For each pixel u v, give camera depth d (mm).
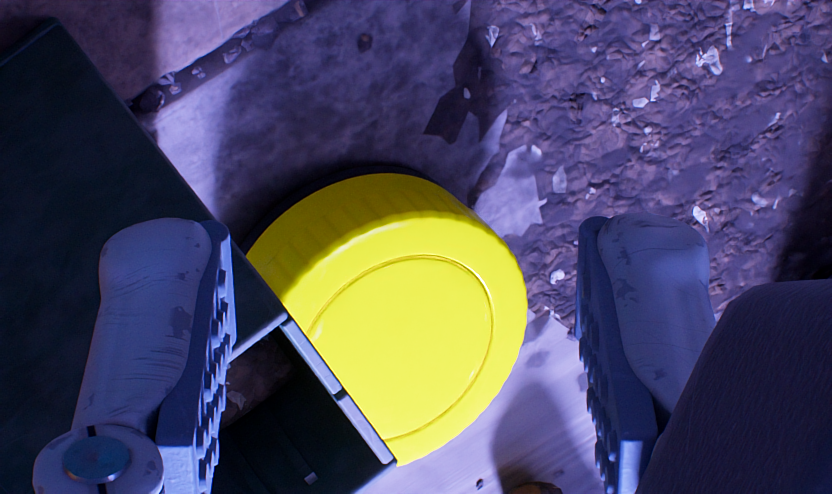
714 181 555
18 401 377
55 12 454
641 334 221
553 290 551
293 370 409
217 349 232
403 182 500
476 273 499
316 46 487
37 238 405
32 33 452
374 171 502
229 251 238
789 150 559
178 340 220
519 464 577
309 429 404
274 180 497
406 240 486
